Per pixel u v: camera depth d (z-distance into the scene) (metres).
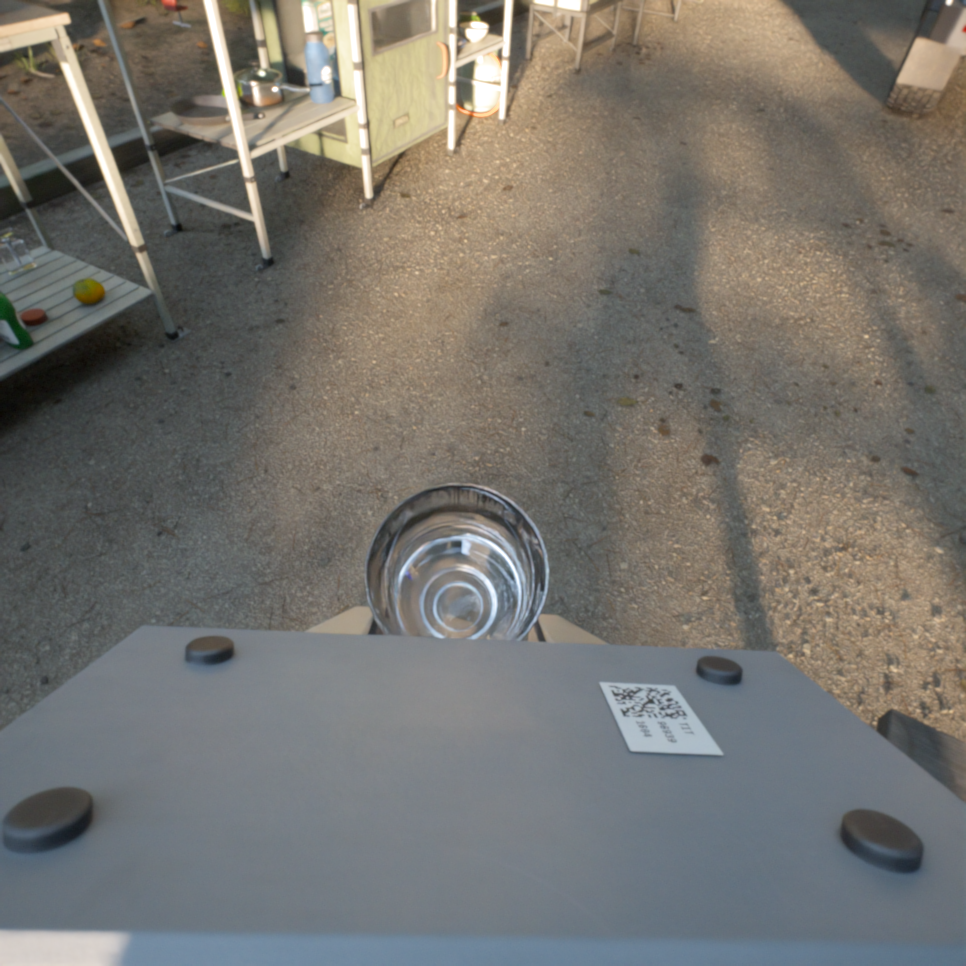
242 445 1.711
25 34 1.354
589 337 2.125
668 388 1.960
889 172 3.234
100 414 1.768
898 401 1.969
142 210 2.590
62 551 1.456
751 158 3.276
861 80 4.335
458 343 2.068
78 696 0.072
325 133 2.620
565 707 0.076
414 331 2.103
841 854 0.053
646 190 2.947
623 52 4.536
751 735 0.072
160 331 2.040
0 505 1.538
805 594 1.469
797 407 1.927
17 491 1.568
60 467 1.629
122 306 1.821
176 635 0.090
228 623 1.352
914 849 0.052
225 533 1.511
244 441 1.721
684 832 0.055
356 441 1.741
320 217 2.618
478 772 0.062
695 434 1.823
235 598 1.394
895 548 1.574
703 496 1.662
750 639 1.383
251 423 1.770
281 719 0.069
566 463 1.720
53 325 1.745
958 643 1.401
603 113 3.639
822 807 0.060
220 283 2.247
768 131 3.562
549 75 4.084
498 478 1.671
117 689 0.074
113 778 0.058
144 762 0.060
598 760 0.065
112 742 0.063
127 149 2.806
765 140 3.463
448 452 1.728
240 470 1.649
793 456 1.773
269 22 2.423
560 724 0.072
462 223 2.639
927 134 3.652
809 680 0.088
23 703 1.219
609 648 0.095
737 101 3.900
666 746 0.068
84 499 1.560
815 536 1.588
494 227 2.628
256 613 1.371
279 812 0.054
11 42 1.338
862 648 1.381
